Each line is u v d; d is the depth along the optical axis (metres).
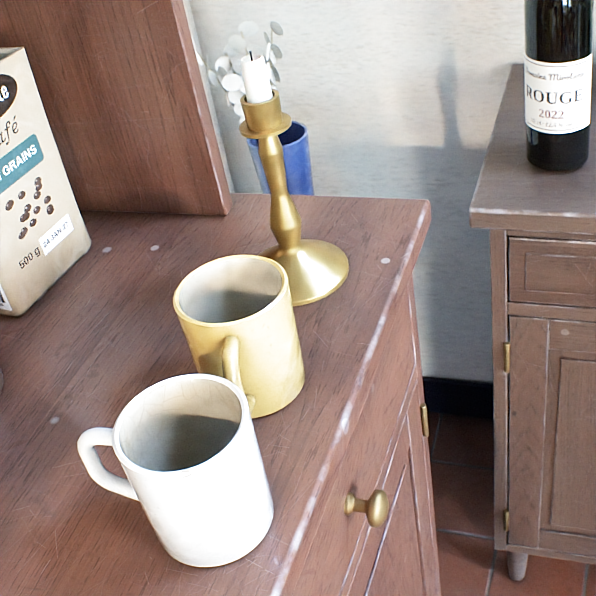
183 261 0.773
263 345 0.552
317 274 0.697
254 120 0.622
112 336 0.699
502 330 1.027
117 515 0.540
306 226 0.786
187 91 0.745
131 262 0.788
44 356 0.693
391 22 1.247
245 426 0.458
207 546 0.479
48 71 0.781
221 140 1.493
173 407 0.510
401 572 0.908
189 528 0.467
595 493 1.163
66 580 0.504
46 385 0.661
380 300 0.676
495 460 1.185
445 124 1.328
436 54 1.256
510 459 1.174
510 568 1.381
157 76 0.745
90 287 0.765
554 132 0.902
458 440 1.680
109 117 0.793
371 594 0.782
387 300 0.675
